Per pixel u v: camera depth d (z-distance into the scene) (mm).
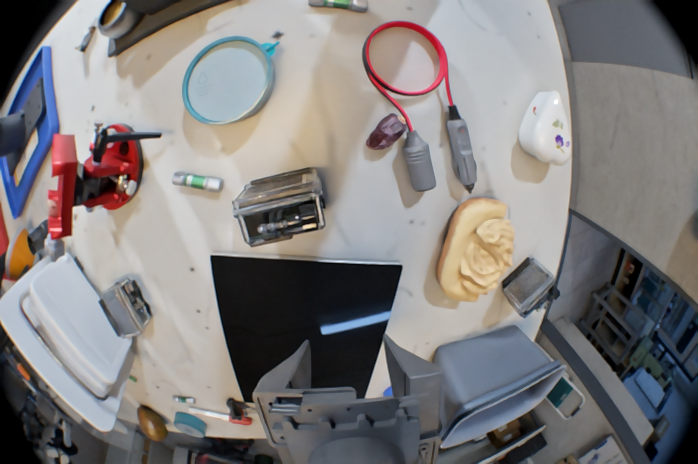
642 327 1194
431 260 305
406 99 223
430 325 353
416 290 320
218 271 258
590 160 1006
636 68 392
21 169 110
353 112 222
